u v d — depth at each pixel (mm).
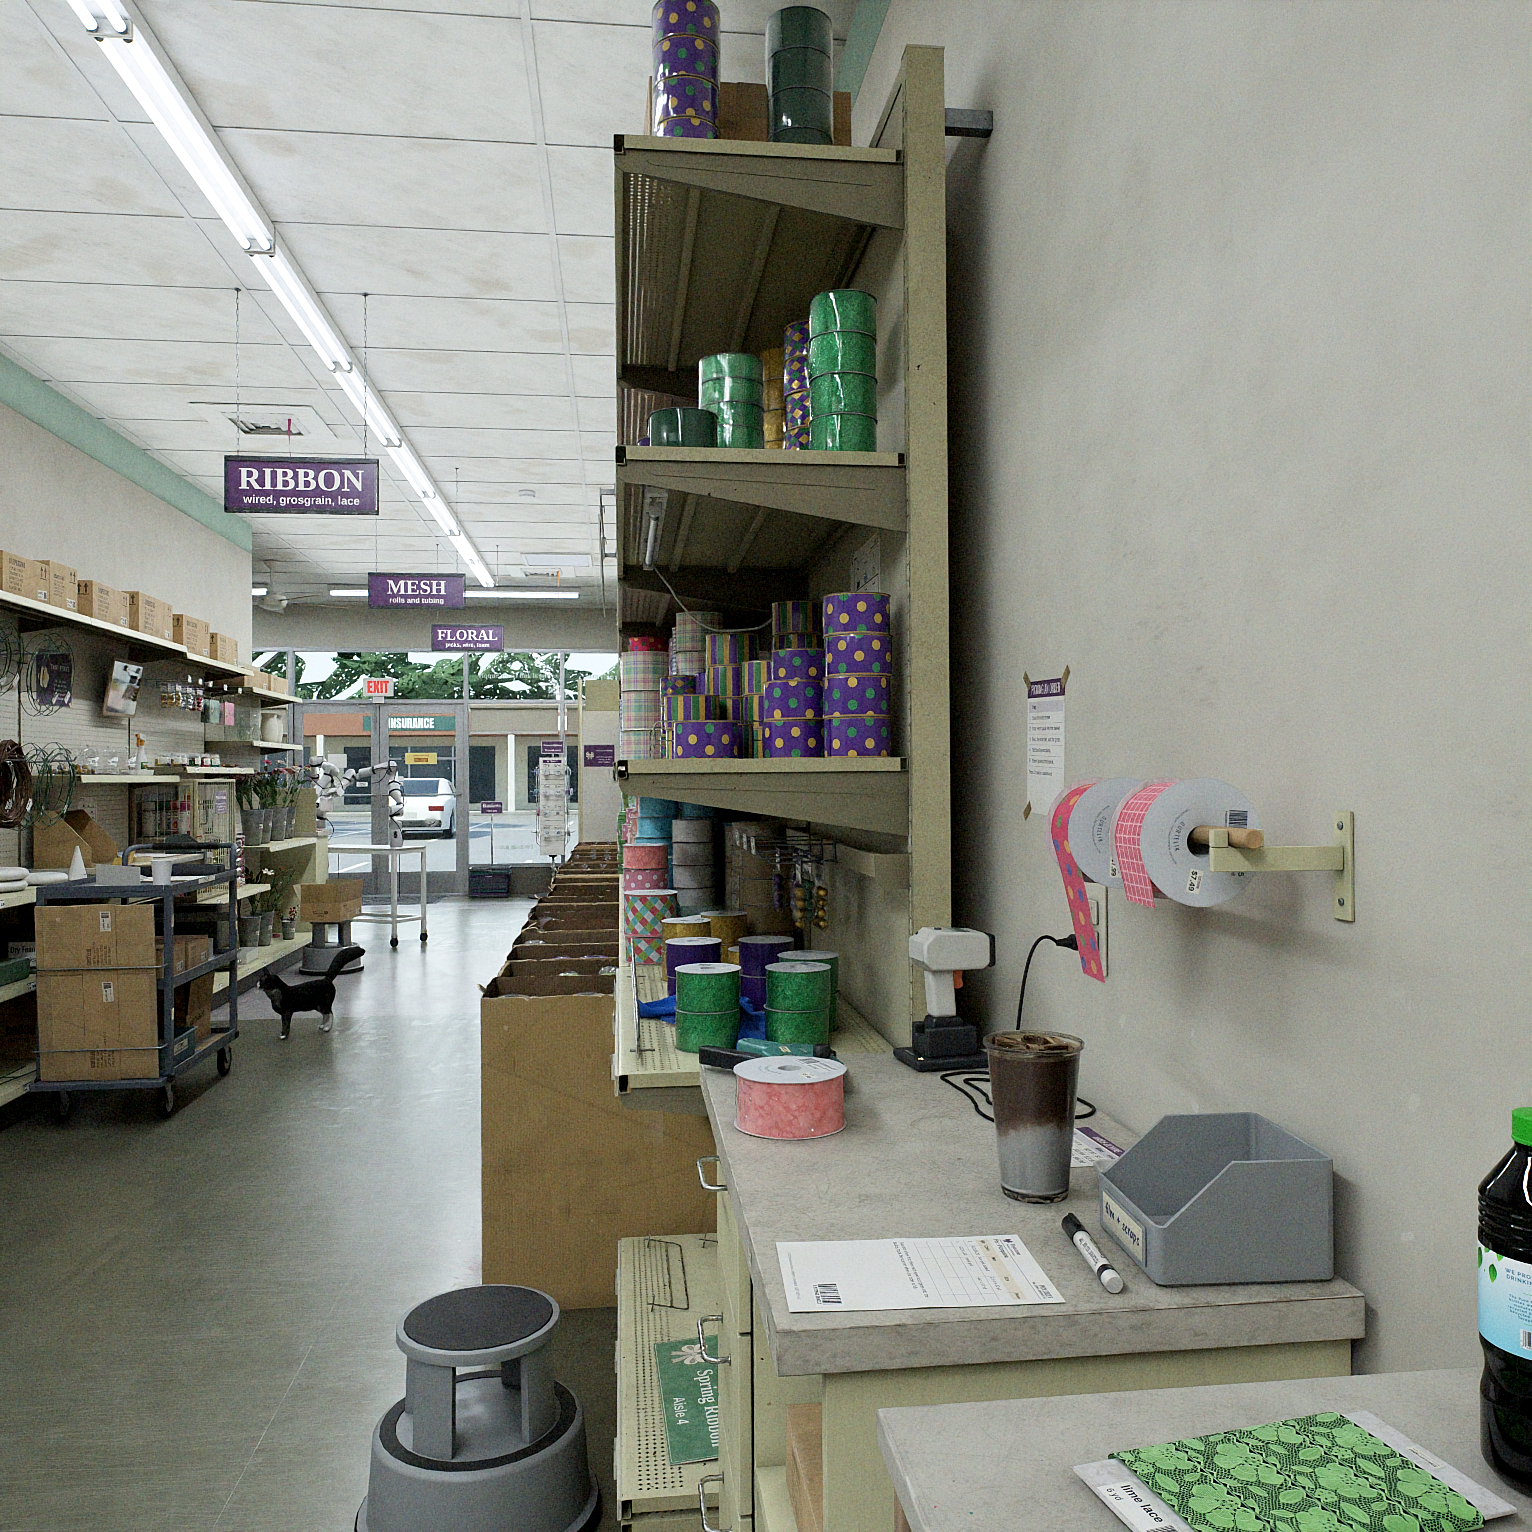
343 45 3165
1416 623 913
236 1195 3778
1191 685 1272
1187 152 1275
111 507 6573
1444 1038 884
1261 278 1130
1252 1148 1115
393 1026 6345
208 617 8116
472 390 5984
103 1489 2214
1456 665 869
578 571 11247
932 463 1907
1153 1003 1368
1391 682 943
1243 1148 1115
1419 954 912
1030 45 1755
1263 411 1127
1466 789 860
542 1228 2947
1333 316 1016
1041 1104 1155
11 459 5493
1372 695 967
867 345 1948
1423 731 906
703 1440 2005
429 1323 2096
